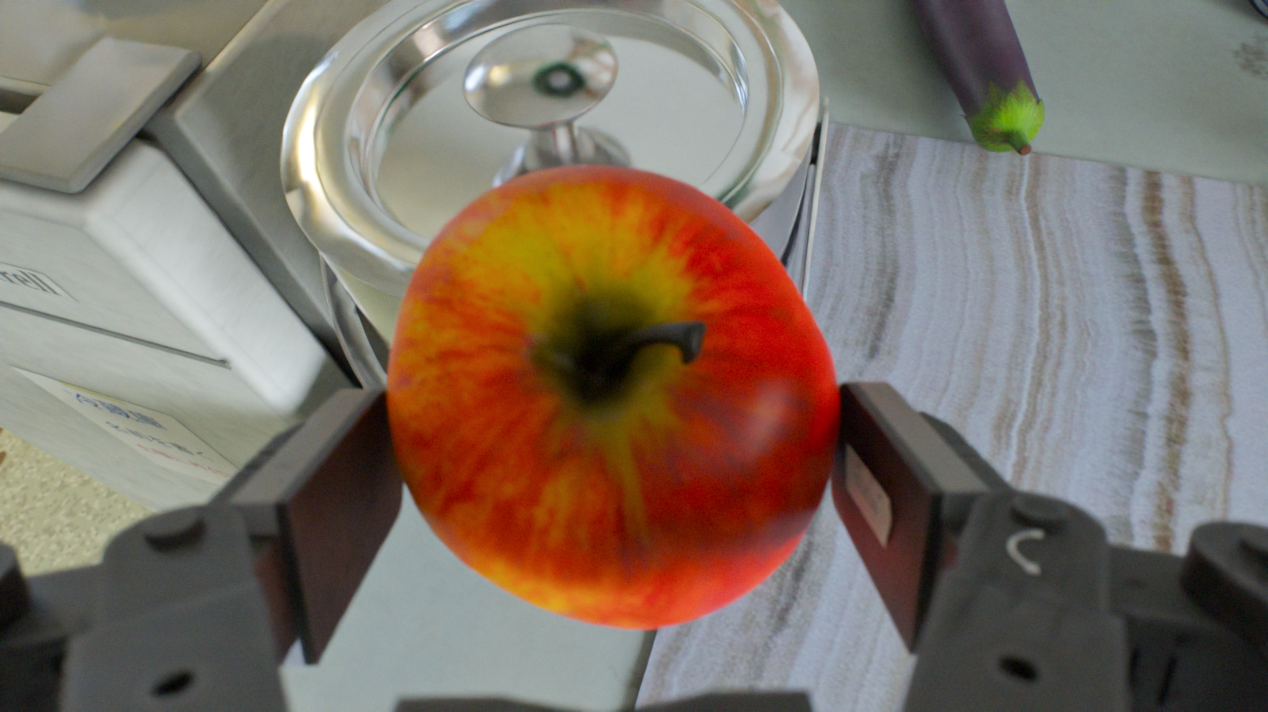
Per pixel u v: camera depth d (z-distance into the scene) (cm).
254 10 30.4
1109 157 38.5
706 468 9.0
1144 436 30.2
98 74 27.6
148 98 26.8
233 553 7.1
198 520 7.4
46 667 6.8
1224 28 42.9
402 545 30.5
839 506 11.8
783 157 18.8
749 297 9.8
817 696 26.2
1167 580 7.3
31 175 25.1
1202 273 34.1
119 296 30.0
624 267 9.8
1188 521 28.3
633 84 22.8
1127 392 31.3
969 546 7.0
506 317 9.6
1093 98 40.8
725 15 22.2
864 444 10.5
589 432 9.3
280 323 34.9
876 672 26.4
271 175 32.3
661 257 9.8
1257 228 35.2
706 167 20.6
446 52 24.5
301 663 8.9
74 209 25.5
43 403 54.1
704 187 18.7
